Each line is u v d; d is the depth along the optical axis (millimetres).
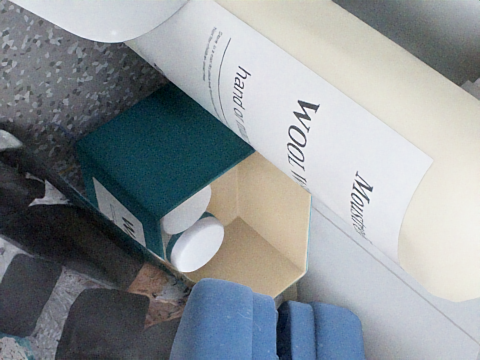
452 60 359
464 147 258
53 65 358
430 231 262
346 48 283
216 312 116
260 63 293
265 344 114
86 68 372
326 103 279
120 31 312
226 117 322
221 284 121
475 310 462
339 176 283
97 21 311
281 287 497
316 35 287
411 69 278
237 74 300
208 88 317
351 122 274
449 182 257
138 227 389
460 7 336
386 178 268
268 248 513
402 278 505
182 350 114
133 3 311
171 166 384
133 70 394
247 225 523
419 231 266
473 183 255
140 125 399
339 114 276
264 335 115
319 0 300
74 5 307
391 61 279
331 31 288
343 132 276
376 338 583
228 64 302
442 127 262
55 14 305
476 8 329
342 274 565
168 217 442
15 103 355
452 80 367
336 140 278
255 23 296
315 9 295
